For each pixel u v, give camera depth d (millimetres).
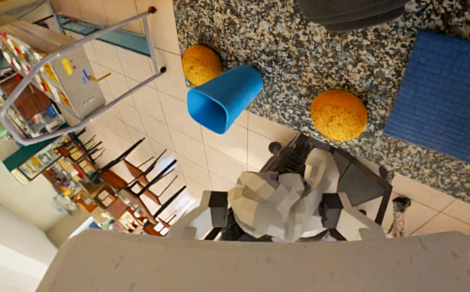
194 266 94
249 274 92
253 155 2285
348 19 167
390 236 1532
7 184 5390
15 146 5313
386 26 235
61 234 7029
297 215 149
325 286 87
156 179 3098
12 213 5553
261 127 1974
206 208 138
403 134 293
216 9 330
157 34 1899
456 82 220
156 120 2887
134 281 85
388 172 1495
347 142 363
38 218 6562
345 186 1601
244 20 320
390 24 231
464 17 186
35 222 6497
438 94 238
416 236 108
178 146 3017
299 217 148
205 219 139
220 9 327
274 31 309
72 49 1332
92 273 86
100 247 98
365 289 84
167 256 98
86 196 7397
